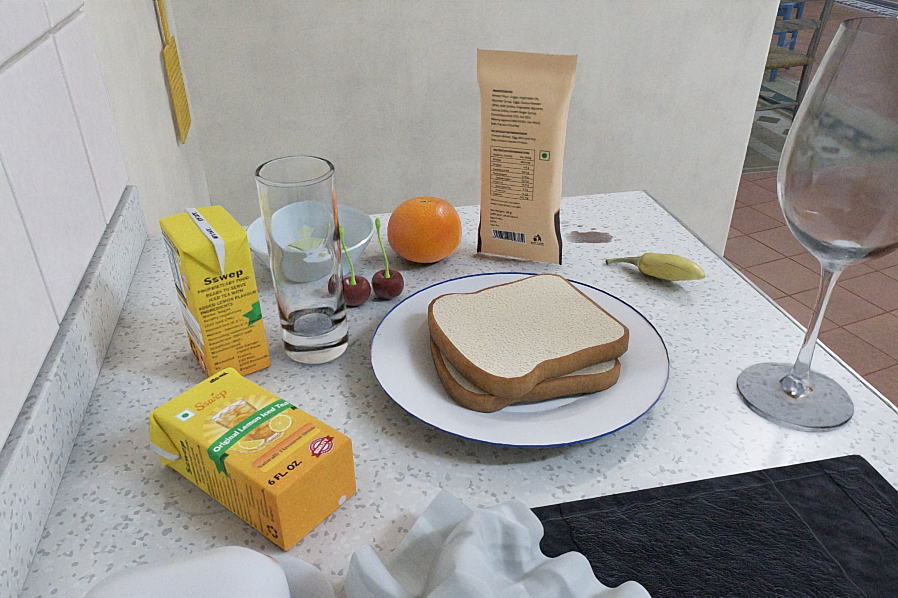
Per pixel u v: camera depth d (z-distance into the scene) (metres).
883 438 0.431
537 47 1.186
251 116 1.147
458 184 1.282
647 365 0.467
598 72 1.230
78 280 0.482
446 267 0.616
